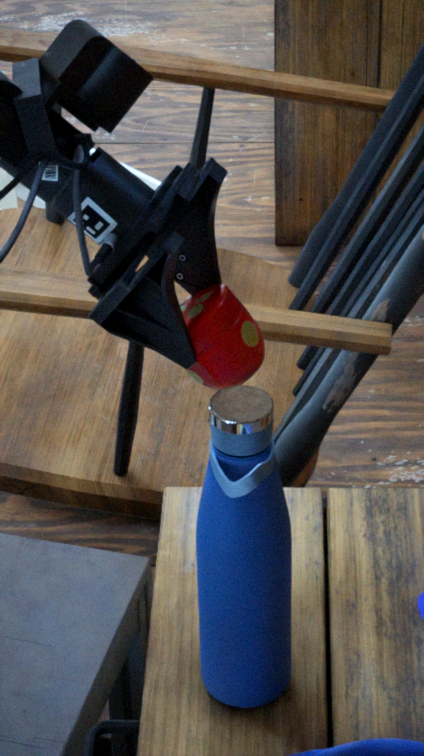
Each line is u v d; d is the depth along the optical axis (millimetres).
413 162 1756
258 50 3523
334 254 1894
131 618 1483
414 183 1705
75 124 3255
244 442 1125
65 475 1639
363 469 2335
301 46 2637
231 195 3002
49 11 3728
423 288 1482
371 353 1497
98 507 1648
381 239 1745
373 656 1303
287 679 1263
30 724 1349
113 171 1191
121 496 1640
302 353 1849
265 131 3209
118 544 2216
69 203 1189
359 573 1383
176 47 3547
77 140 1170
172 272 1179
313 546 1413
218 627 1214
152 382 1786
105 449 1682
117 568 1503
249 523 1155
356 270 1774
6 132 1135
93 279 1211
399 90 1847
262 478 1113
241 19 3662
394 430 2408
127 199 1189
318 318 1500
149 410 1746
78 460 1661
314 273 1909
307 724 1246
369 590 1366
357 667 1294
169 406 1757
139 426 1721
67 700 1370
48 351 1800
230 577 1179
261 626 1207
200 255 1261
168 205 1180
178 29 3626
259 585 1184
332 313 1806
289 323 1489
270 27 3621
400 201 1722
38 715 1357
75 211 1159
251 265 2010
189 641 1322
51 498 1646
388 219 1736
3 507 2287
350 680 1282
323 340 1487
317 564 1394
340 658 1302
